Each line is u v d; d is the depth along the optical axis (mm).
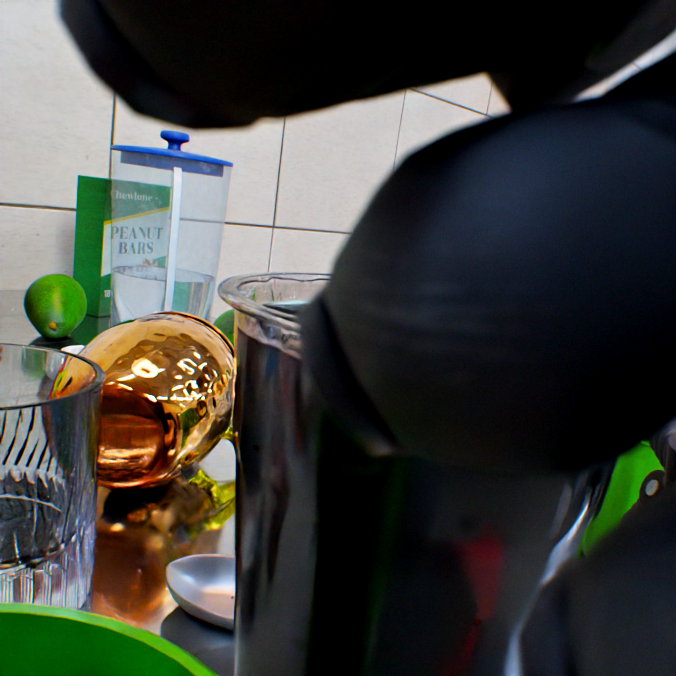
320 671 127
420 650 121
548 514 116
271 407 121
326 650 125
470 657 123
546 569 123
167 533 312
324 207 1215
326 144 1180
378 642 121
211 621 245
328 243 1246
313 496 118
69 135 853
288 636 130
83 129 864
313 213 1198
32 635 102
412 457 109
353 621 121
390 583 117
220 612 258
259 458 127
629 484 309
